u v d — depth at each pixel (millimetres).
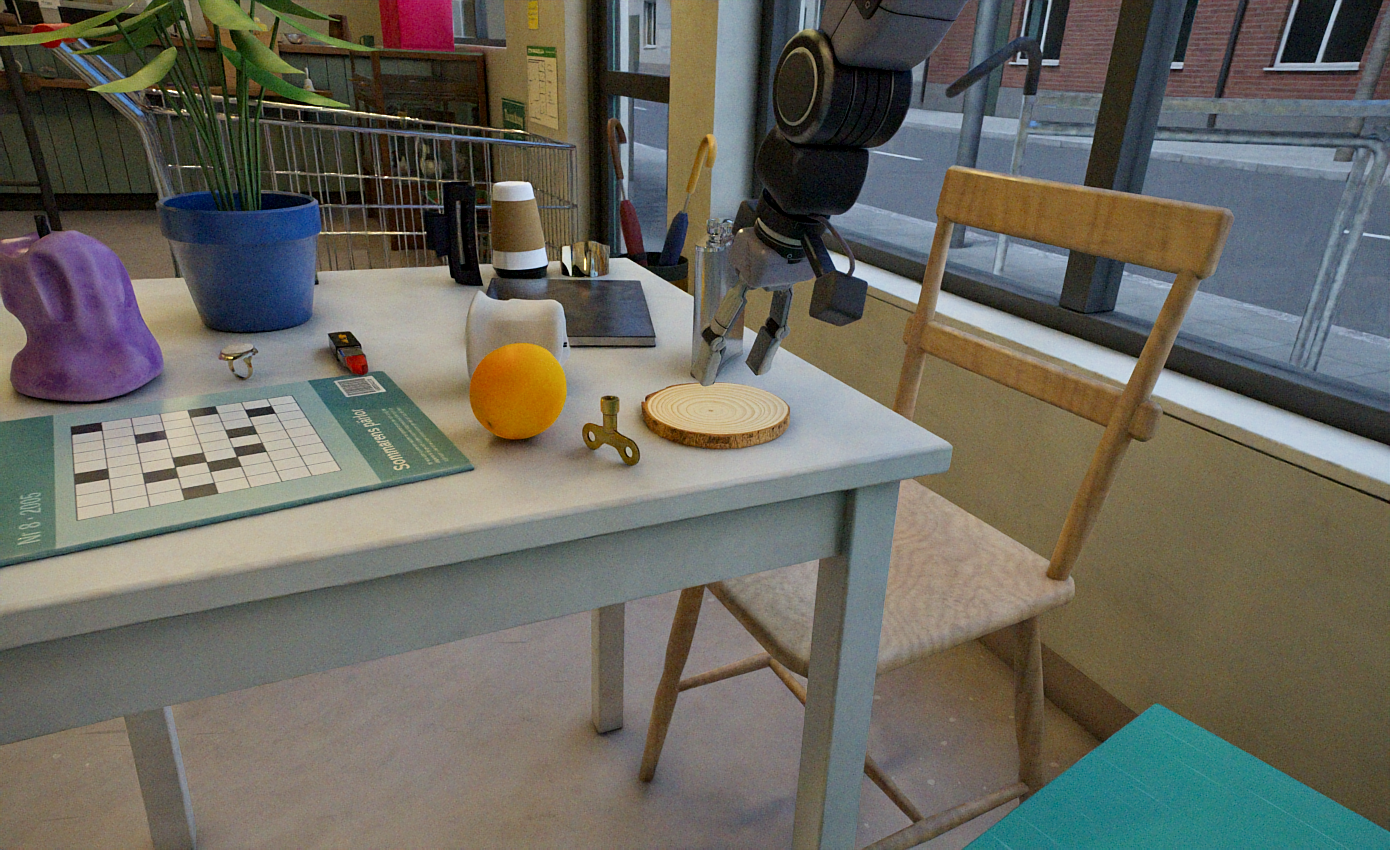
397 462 585
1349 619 1093
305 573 486
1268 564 1171
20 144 4990
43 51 4896
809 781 797
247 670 530
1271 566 1168
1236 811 581
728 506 591
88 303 656
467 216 1034
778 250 561
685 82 2525
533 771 1352
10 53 3692
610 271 1139
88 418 632
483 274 1093
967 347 1169
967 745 1440
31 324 655
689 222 2619
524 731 1429
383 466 579
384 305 945
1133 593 1365
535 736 1419
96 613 450
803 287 2094
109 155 5157
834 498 675
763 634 932
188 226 781
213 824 1249
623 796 1313
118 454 581
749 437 638
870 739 1442
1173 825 568
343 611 541
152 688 511
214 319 831
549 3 3520
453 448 608
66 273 641
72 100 5009
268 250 806
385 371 757
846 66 479
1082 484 1017
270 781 1321
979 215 1153
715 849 1234
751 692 1533
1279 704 1185
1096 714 1462
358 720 1442
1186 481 1260
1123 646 1396
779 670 1322
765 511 651
